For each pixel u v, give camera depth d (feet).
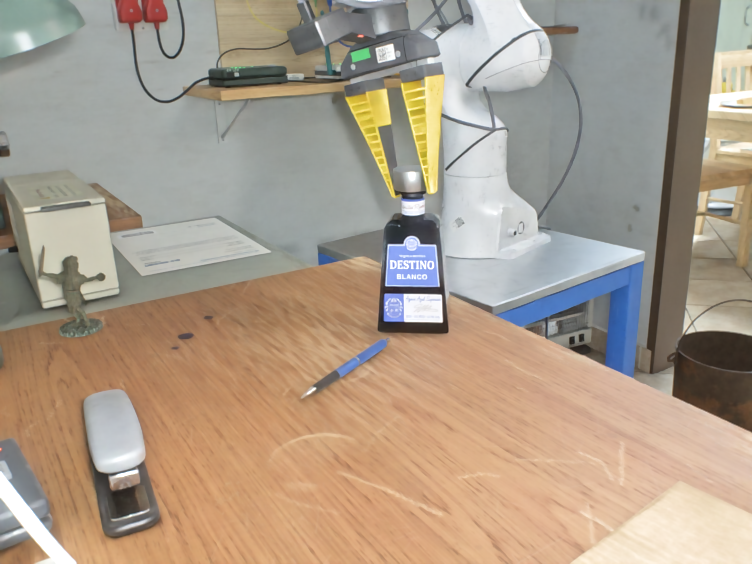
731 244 11.848
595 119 7.522
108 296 3.290
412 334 2.592
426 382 2.232
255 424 2.022
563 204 8.161
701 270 10.648
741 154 11.483
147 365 2.417
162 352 2.514
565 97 7.816
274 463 1.833
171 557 1.511
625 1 6.922
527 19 3.704
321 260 4.497
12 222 3.634
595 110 7.499
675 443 1.860
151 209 6.001
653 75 6.819
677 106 6.640
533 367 2.306
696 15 6.412
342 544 1.532
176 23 5.715
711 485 1.686
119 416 1.702
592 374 2.246
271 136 6.386
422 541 1.533
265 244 4.038
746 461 1.774
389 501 1.668
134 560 1.507
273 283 3.185
